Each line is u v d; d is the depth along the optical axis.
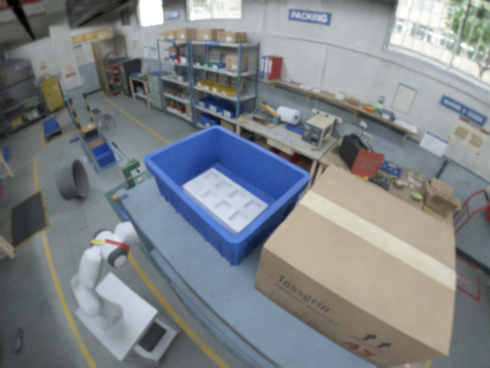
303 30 2.335
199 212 0.436
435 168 1.997
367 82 2.160
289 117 2.856
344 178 0.467
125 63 5.126
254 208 0.633
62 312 1.439
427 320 0.212
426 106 1.796
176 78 4.127
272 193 0.673
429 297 0.240
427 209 1.733
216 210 0.591
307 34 2.333
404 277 0.274
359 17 1.810
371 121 2.361
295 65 2.688
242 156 0.698
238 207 0.604
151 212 0.612
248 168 0.704
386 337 0.236
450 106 1.587
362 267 0.295
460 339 1.245
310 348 0.348
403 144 2.189
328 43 2.194
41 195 2.602
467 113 1.472
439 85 1.588
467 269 1.890
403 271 0.283
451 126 1.671
